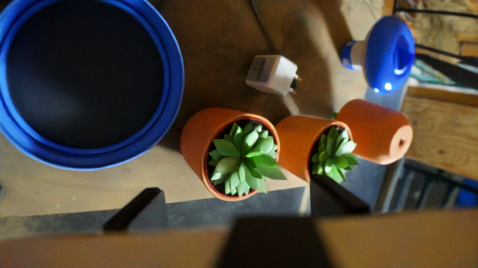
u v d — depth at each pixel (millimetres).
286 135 341
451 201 2347
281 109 390
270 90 316
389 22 337
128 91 262
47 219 997
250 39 329
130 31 249
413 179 2631
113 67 247
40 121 226
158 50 267
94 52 234
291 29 360
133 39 252
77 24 221
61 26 214
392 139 338
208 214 1448
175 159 317
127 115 269
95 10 227
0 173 219
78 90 236
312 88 414
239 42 322
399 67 358
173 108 275
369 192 2436
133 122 275
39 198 245
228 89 331
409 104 2268
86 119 247
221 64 317
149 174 304
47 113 227
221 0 295
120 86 256
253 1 311
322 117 446
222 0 295
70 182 258
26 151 202
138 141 274
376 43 337
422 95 2191
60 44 217
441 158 2020
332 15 396
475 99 1815
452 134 1949
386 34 333
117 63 249
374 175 2398
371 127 353
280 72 298
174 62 266
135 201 88
